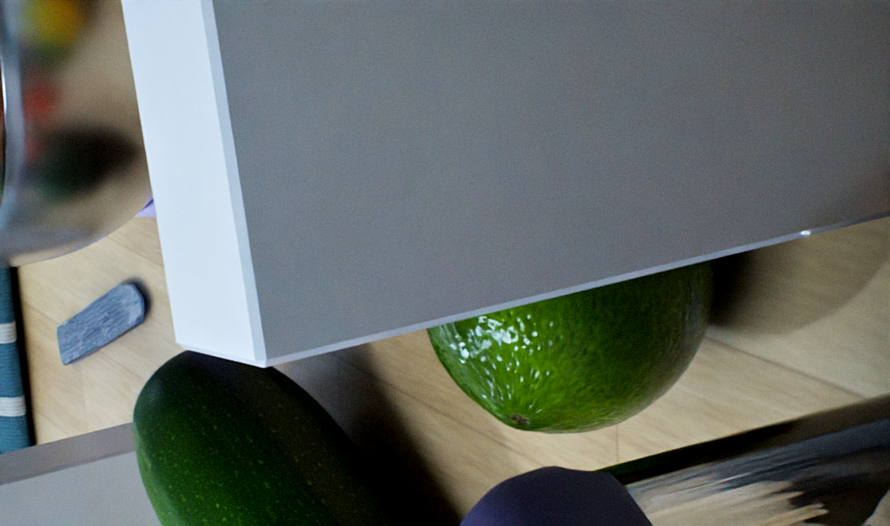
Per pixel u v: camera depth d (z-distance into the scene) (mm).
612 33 245
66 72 456
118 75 463
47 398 712
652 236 251
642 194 250
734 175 257
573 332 320
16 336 718
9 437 733
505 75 238
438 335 337
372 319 232
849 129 265
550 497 126
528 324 321
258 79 222
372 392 481
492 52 237
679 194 253
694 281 328
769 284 338
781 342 339
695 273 329
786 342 338
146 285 601
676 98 251
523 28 239
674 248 253
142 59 238
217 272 231
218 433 465
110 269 626
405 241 233
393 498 482
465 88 236
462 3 234
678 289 325
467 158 237
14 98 453
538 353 322
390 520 454
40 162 465
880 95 268
